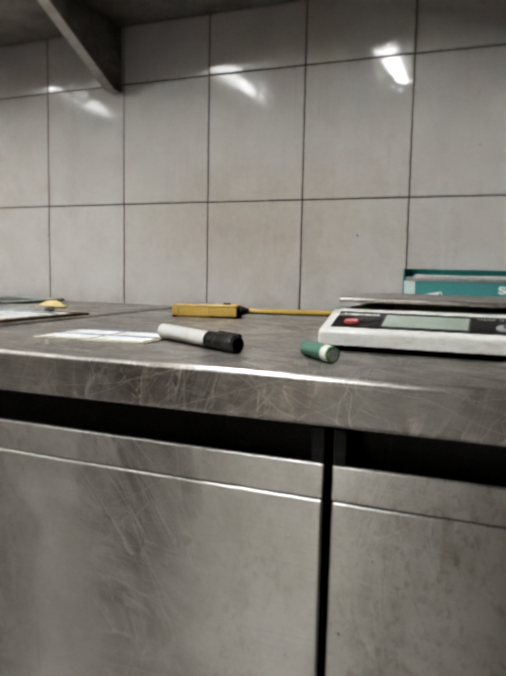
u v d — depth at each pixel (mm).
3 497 625
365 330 596
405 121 1108
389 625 486
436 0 1070
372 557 486
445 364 529
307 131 1176
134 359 527
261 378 480
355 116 1140
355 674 501
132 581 575
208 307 981
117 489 571
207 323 881
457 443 485
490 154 1061
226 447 561
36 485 607
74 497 591
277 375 476
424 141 1099
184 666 562
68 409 624
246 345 636
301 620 514
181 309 989
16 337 668
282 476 508
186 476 543
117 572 580
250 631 533
